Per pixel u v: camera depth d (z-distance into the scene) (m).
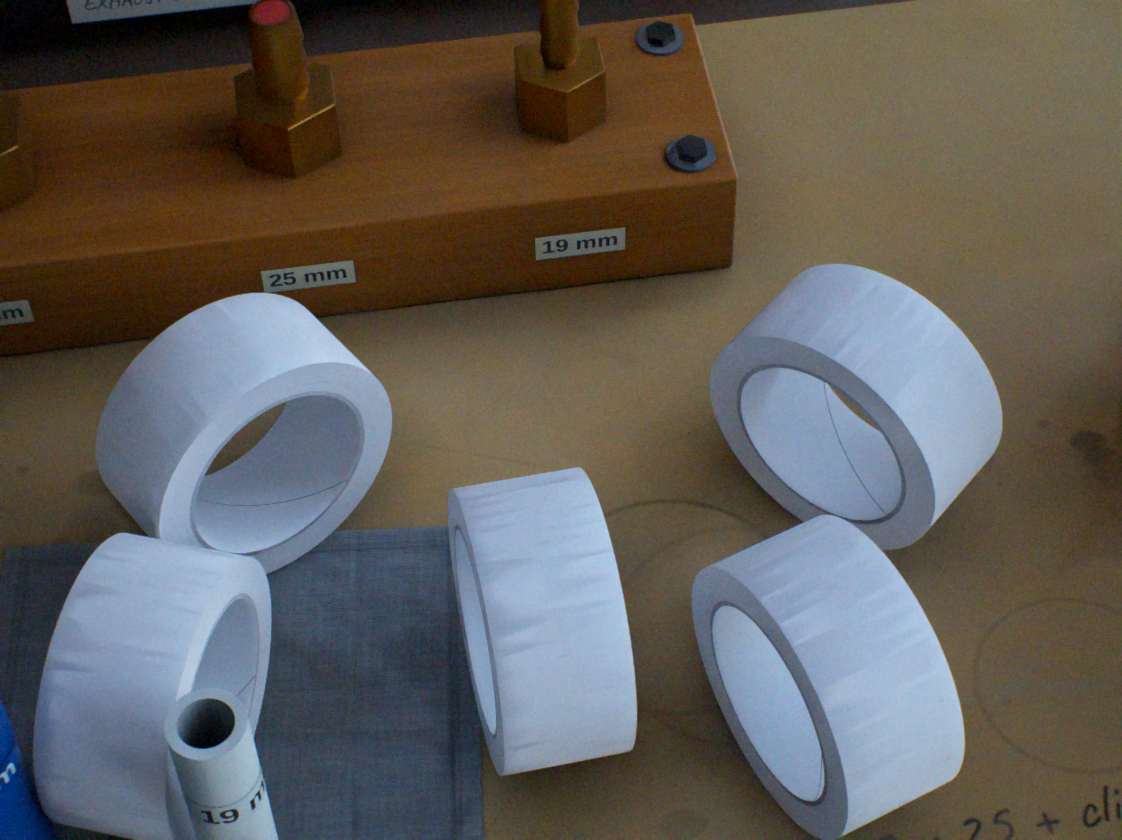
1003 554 0.886
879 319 0.825
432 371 0.952
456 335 0.964
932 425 0.817
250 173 0.948
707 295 0.977
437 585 0.879
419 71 0.987
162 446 0.810
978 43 1.080
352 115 0.970
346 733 0.837
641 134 0.960
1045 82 1.061
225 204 0.936
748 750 0.822
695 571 0.883
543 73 0.941
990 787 0.820
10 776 0.739
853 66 1.070
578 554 0.760
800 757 0.810
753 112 1.051
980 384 0.833
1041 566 0.882
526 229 0.947
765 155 1.032
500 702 0.753
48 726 0.739
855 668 0.736
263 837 0.749
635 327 0.966
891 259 0.989
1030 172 1.023
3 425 0.936
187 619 0.743
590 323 0.968
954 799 0.817
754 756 0.818
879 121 1.046
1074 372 0.946
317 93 0.935
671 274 0.985
